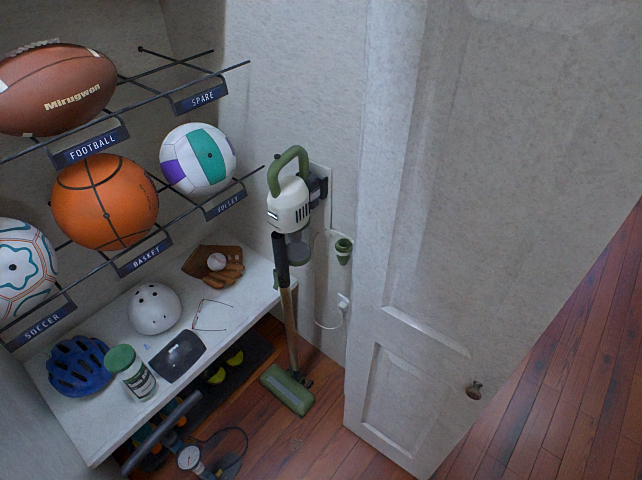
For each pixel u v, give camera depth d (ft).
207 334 4.207
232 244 5.241
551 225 1.561
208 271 4.785
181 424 4.717
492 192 1.653
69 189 2.542
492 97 1.418
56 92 2.089
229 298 4.568
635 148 1.214
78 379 3.506
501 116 1.439
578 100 1.263
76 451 3.273
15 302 2.333
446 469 4.436
